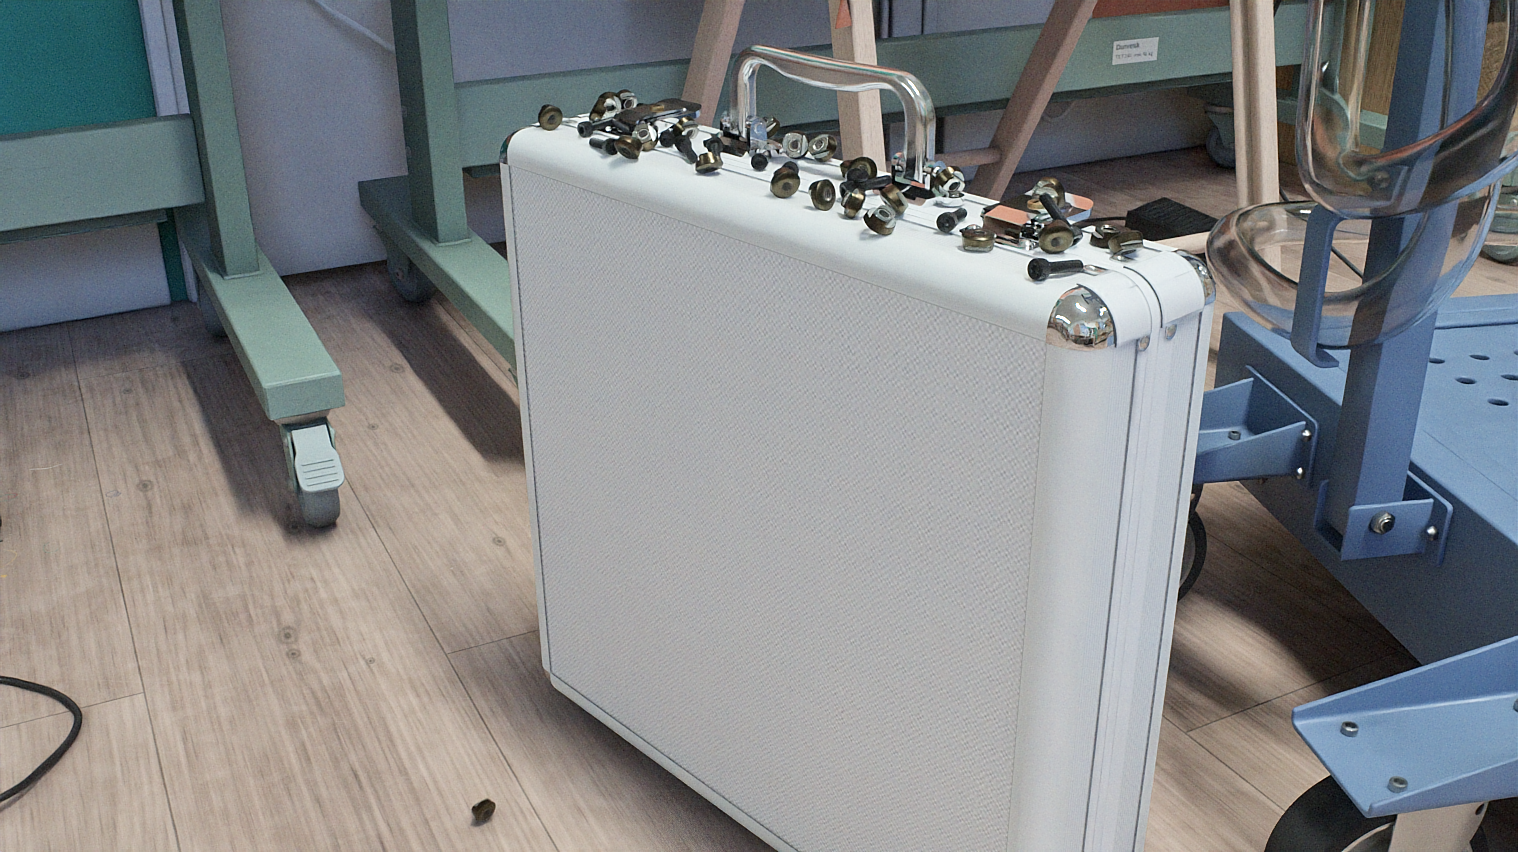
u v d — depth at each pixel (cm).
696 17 183.1
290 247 170.4
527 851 81.9
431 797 86.3
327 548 113.6
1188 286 57.7
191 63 125.6
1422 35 71.6
